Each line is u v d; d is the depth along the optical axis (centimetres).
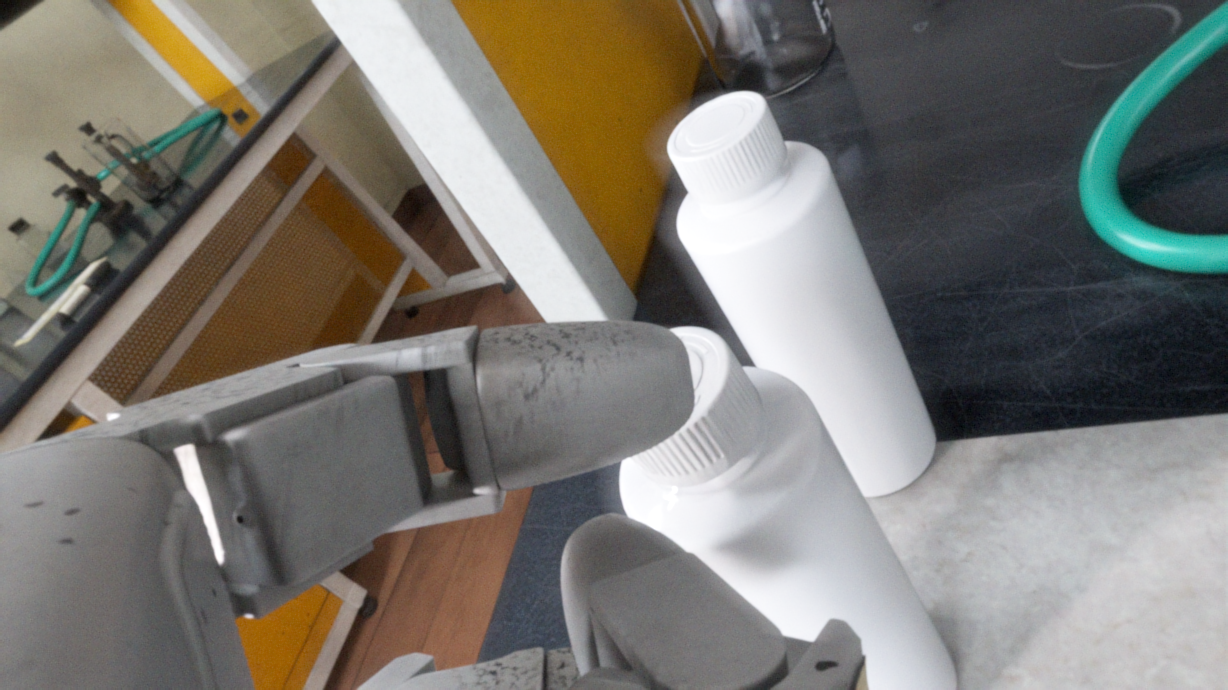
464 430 11.0
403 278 214.8
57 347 108.3
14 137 182.4
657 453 15.3
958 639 25.7
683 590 8.7
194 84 188.0
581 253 42.5
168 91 217.1
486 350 11.0
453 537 164.5
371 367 10.8
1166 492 25.5
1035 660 24.2
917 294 36.5
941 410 31.8
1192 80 36.8
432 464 185.3
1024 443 29.0
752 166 21.3
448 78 35.1
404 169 285.5
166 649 5.2
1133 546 25.0
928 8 52.8
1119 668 23.0
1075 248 33.8
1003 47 45.8
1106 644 23.6
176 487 7.4
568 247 41.4
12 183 180.5
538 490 40.6
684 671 7.3
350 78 259.3
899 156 43.9
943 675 23.2
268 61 248.0
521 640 34.7
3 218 177.7
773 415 16.9
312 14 243.7
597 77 49.3
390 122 182.7
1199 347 28.2
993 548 27.1
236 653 7.2
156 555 6.0
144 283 121.4
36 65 189.2
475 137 36.8
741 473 16.1
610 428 11.1
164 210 132.1
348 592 155.9
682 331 16.6
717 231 22.6
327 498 9.3
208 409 8.9
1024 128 40.3
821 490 16.3
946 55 48.1
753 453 16.2
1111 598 24.3
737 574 16.5
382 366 10.8
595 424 11.0
